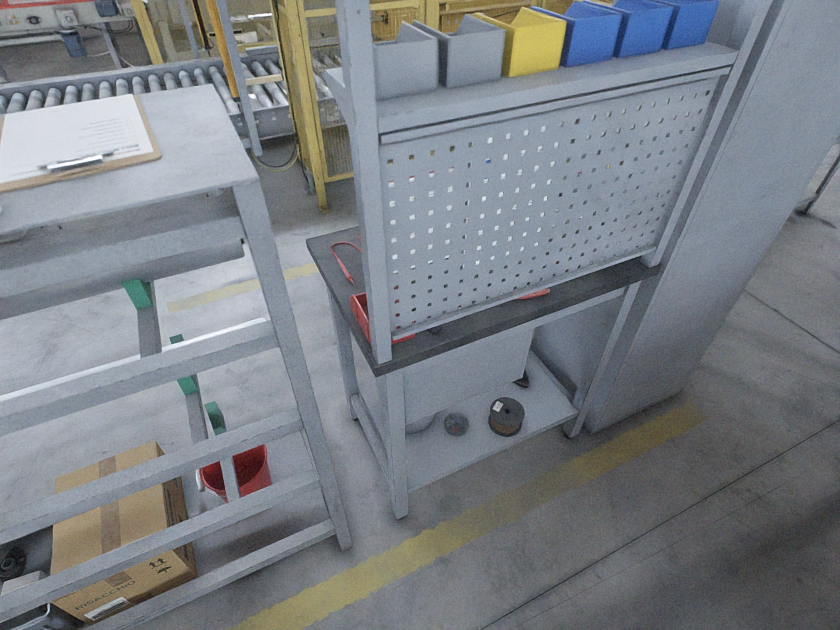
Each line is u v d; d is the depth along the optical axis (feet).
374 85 2.185
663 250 4.199
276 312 2.782
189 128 2.651
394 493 5.033
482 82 2.644
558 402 5.933
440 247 3.074
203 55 16.289
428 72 2.478
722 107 3.338
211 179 2.216
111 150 2.428
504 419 5.486
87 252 2.128
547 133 2.868
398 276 3.074
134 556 3.706
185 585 4.510
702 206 3.996
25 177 2.221
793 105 3.659
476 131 2.640
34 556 5.113
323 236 4.688
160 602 4.407
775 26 3.042
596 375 5.358
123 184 2.186
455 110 2.448
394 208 2.725
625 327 5.093
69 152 2.414
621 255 4.031
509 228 3.243
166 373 2.734
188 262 3.165
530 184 3.071
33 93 11.239
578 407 5.815
